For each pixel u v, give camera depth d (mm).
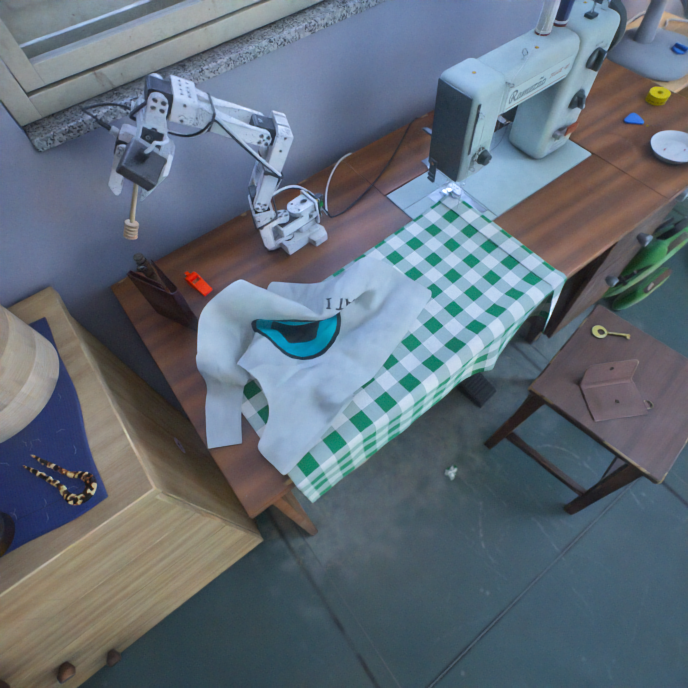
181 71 655
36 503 576
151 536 707
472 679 1111
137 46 622
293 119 835
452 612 1180
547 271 765
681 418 938
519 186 870
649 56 1163
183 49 656
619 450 912
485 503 1308
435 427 1425
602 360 1010
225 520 940
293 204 768
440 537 1269
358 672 1127
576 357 1017
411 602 1195
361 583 1222
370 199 869
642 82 1011
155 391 1127
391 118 993
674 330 1556
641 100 981
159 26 622
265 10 688
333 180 899
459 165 741
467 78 645
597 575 1207
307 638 1167
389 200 867
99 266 800
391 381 681
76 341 693
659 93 971
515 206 844
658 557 1222
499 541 1258
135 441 630
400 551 1256
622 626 1151
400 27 837
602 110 970
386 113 972
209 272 799
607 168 884
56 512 569
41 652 766
